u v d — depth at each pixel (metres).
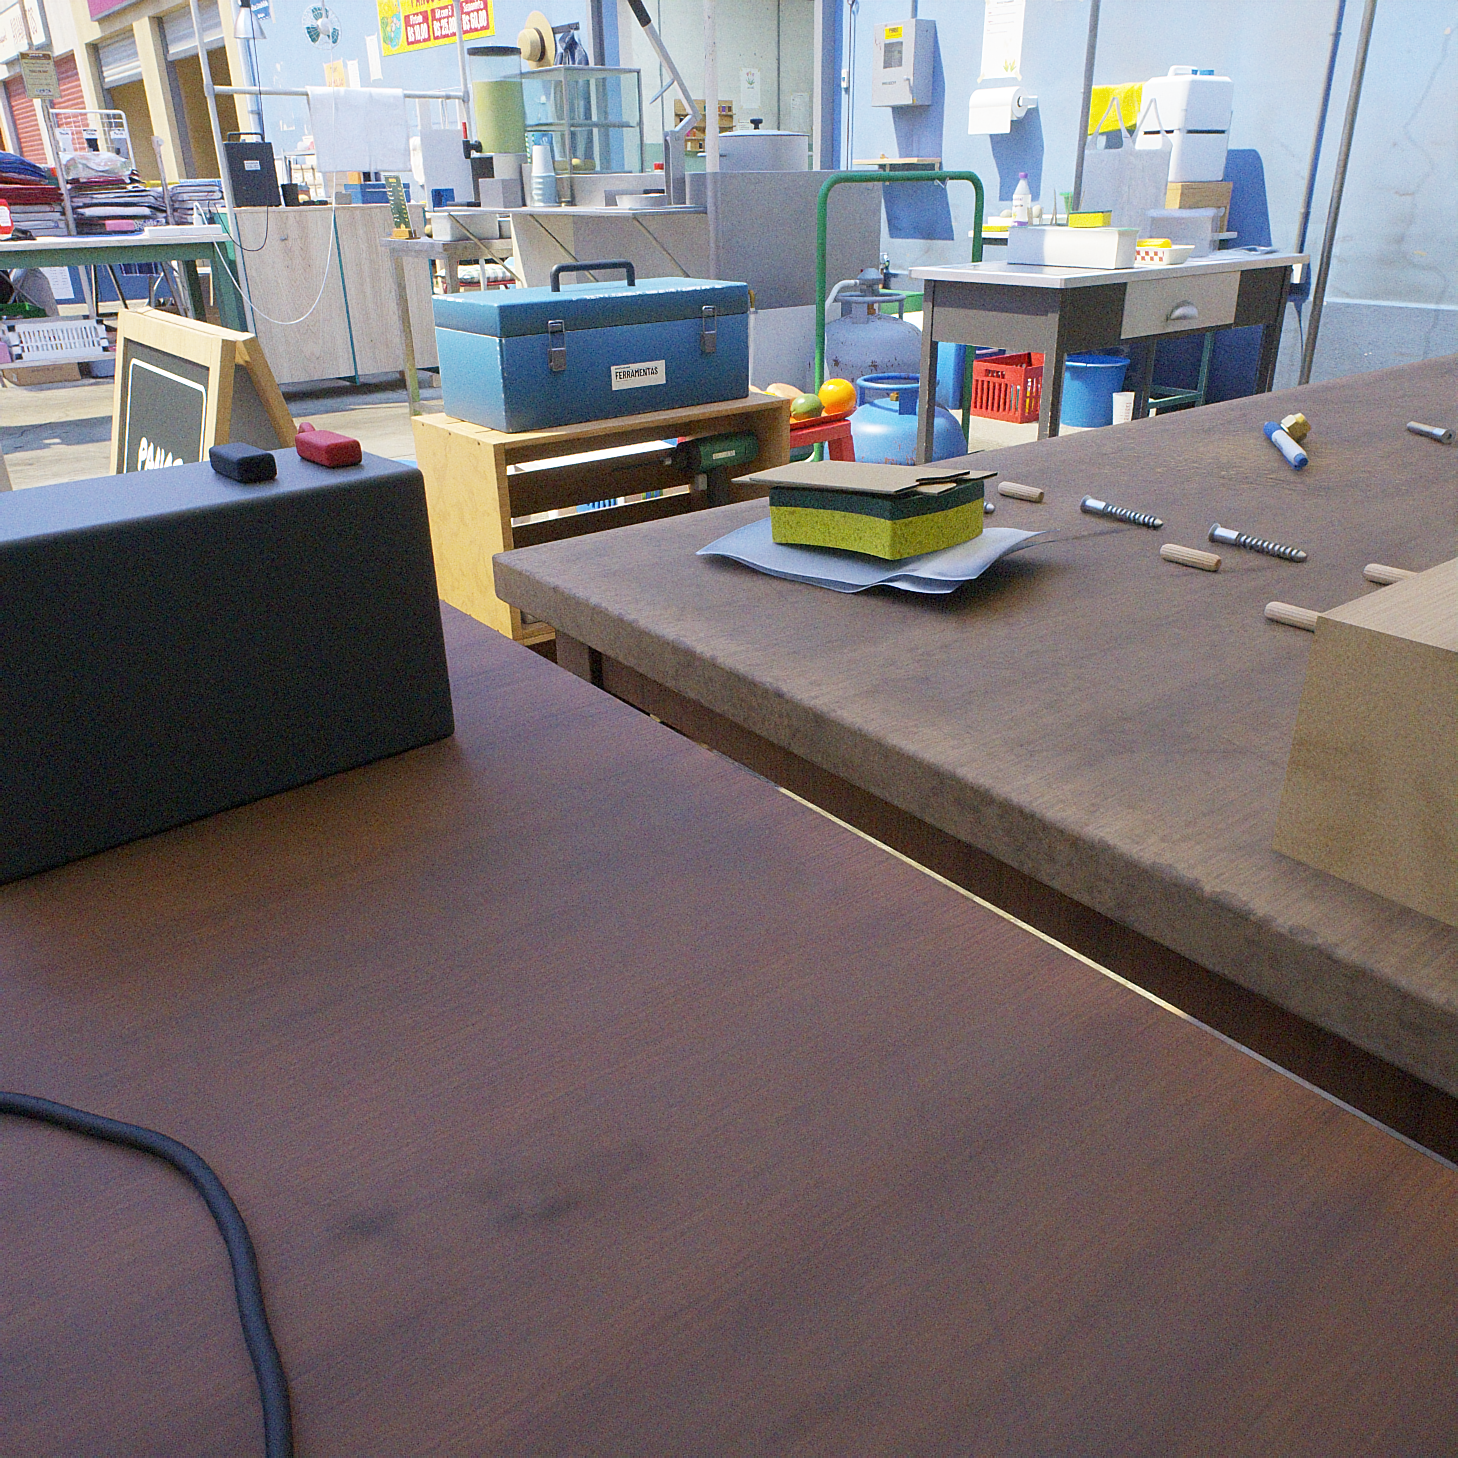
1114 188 2.729
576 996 0.282
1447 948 0.294
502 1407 0.188
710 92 3.088
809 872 0.331
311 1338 0.200
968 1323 0.200
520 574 0.598
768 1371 0.193
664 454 2.196
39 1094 0.255
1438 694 0.290
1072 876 0.357
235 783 0.366
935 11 5.234
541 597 0.586
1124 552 0.603
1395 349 4.105
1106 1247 0.214
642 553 0.616
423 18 8.787
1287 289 2.819
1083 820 0.355
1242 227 4.418
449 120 8.891
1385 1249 0.212
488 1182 0.230
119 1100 0.253
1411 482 0.725
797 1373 0.192
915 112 5.466
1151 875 0.333
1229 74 4.308
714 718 0.543
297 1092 0.254
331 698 0.379
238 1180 0.232
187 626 0.342
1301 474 0.749
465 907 0.318
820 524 0.579
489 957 0.297
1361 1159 0.232
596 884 0.327
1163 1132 0.239
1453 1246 0.213
